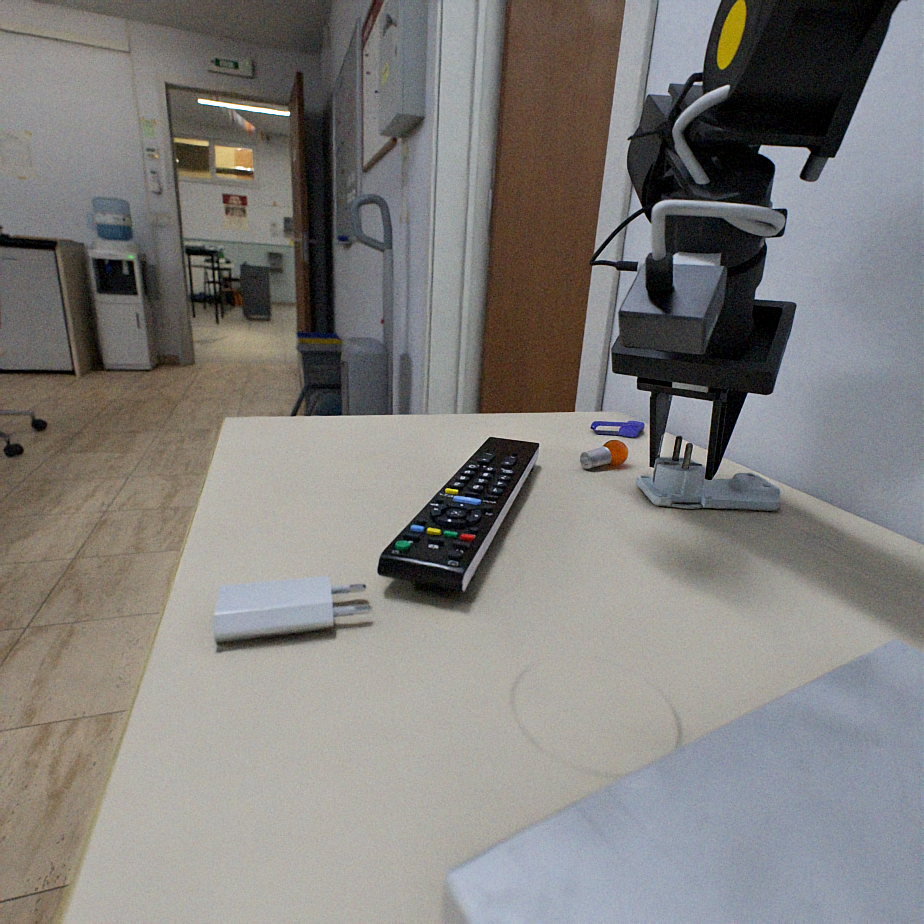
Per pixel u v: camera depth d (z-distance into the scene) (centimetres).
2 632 142.3
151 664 23.1
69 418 318.2
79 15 407.0
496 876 14.1
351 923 14.6
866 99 42.6
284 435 53.8
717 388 38.4
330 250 447.9
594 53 149.7
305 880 15.5
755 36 26.0
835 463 45.6
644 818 15.8
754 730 19.2
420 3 152.6
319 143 470.5
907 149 40.0
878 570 34.7
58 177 429.8
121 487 231.1
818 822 16.1
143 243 456.8
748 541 37.5
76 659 134.3
